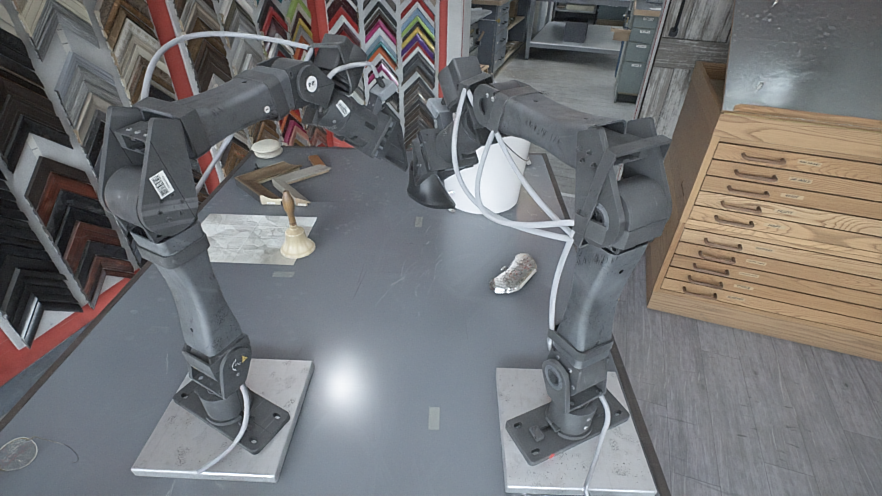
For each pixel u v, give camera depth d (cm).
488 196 119.5
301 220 119.7
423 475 64.7
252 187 129.3
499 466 65.9
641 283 234.2
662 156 46.8
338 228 116.9
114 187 46.7
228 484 63.2
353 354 82.8
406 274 101.9
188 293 55.0
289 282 99.1
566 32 607.0
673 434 164.2
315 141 316.4
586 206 46.9
